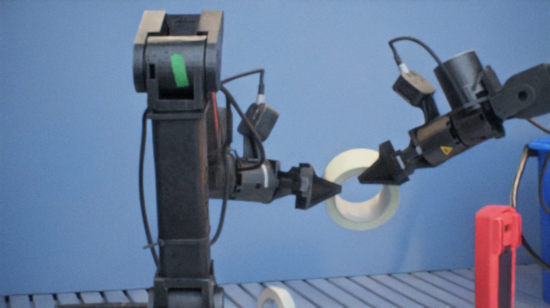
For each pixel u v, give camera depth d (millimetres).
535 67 1387
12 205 1904
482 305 1654
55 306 1799
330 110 2046
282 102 2020
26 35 1888
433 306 1816
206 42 1141
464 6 2102
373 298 1885
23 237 1913
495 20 2122
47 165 1915
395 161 1434
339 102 2049
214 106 1266
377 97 2068
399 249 2104
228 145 1302
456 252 2136
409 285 2007
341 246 2072
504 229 1668
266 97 2011
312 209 2051
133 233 1965
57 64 1907
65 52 1909
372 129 2071
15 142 1897
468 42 2110
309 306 1828
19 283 1917
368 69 2060
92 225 1944
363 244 2083
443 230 2125
